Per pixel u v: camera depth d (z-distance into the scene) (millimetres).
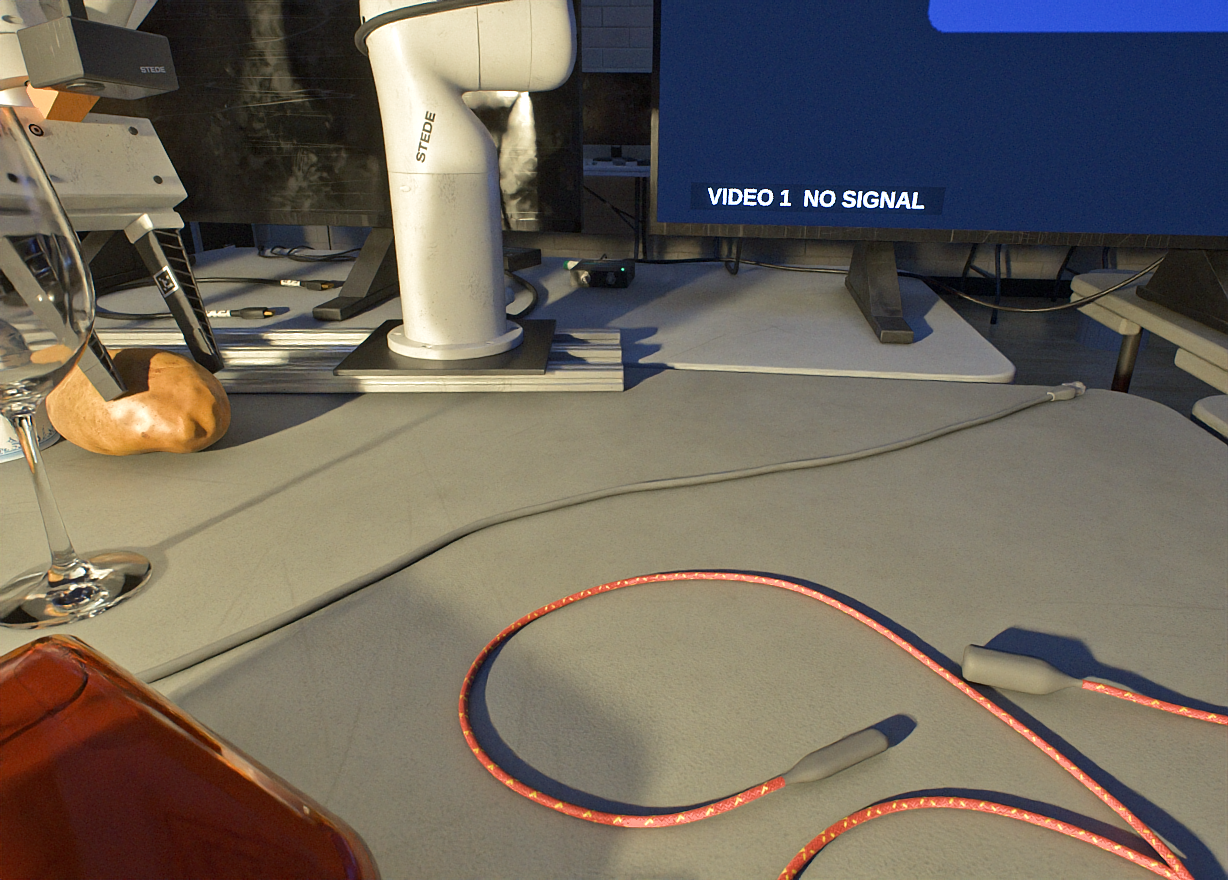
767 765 297
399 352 706
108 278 1076
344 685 335
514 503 496
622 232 4771
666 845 264
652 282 1166
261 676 340
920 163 893
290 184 983
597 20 4363
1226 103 839
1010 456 575
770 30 861
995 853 263
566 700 329
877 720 320
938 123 876
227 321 917
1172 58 829
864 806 280
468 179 661
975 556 442
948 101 867
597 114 4250
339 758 297
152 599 392
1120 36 827
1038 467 557
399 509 486
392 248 1046
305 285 1093
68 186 497
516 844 263
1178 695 337
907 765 298
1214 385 871
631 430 614
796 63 870
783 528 470
